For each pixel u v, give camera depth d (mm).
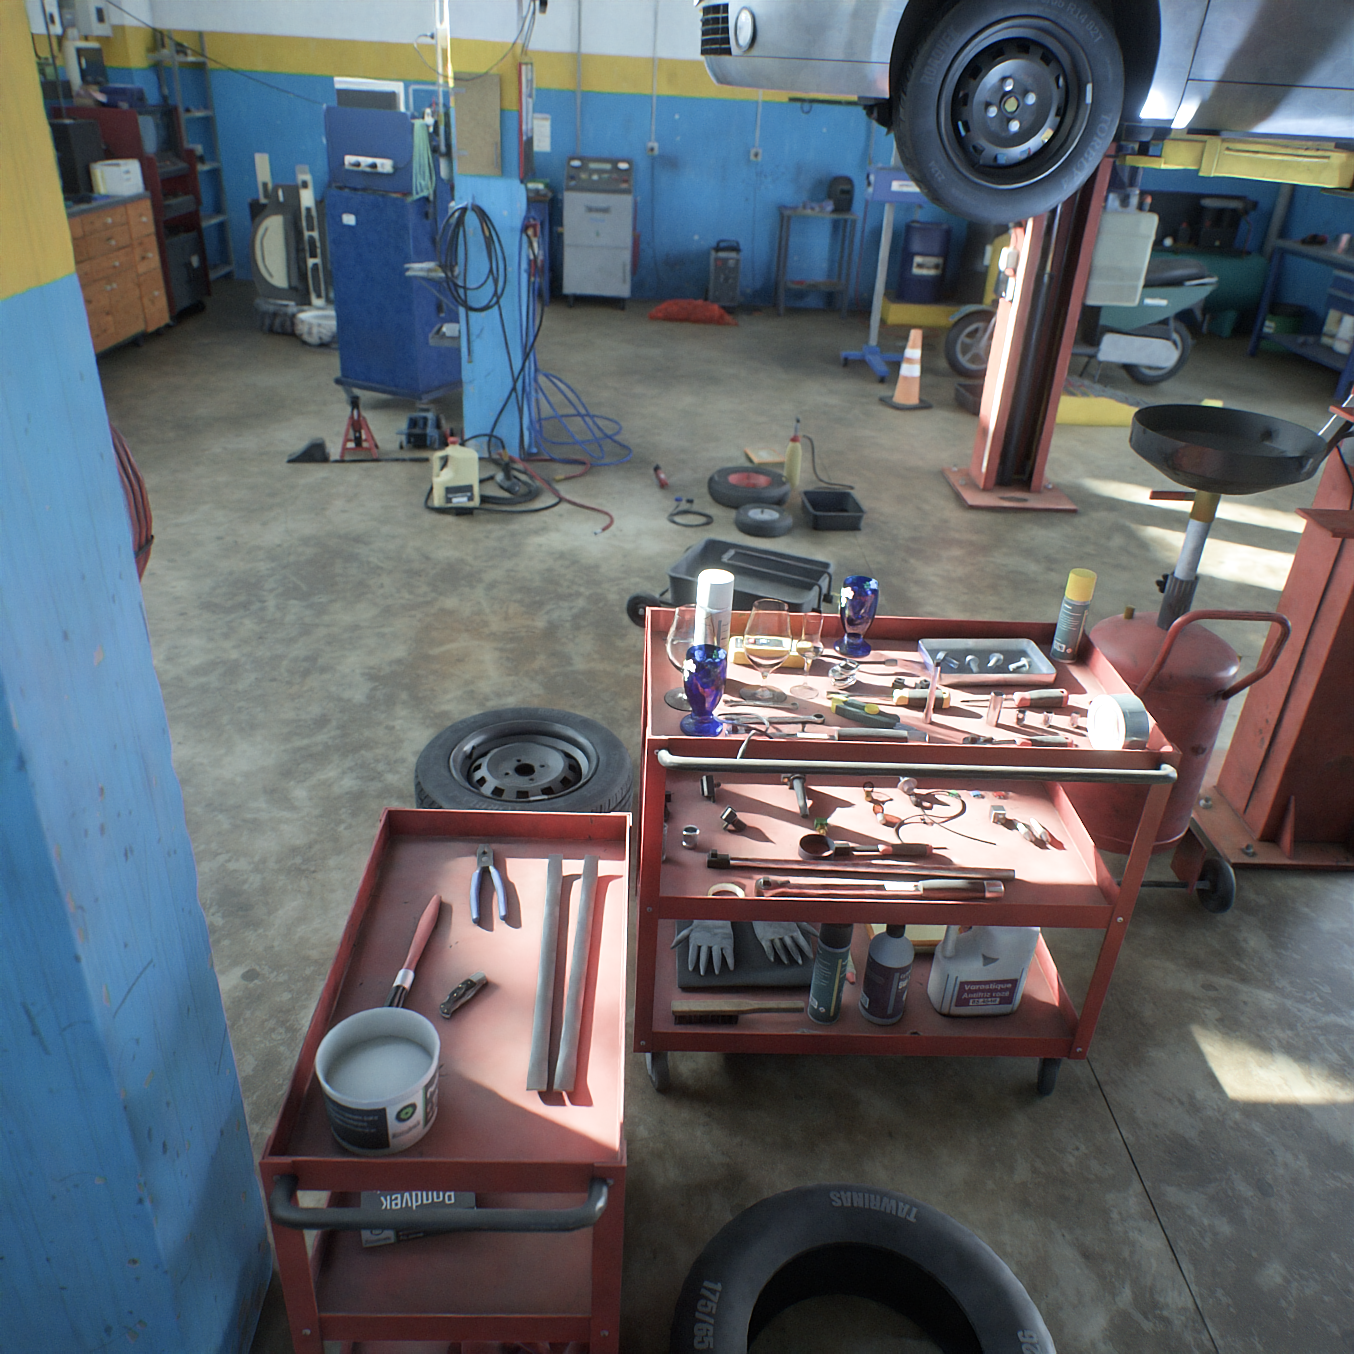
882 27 2746
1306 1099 2296
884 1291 1869
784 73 2922
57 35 7268
